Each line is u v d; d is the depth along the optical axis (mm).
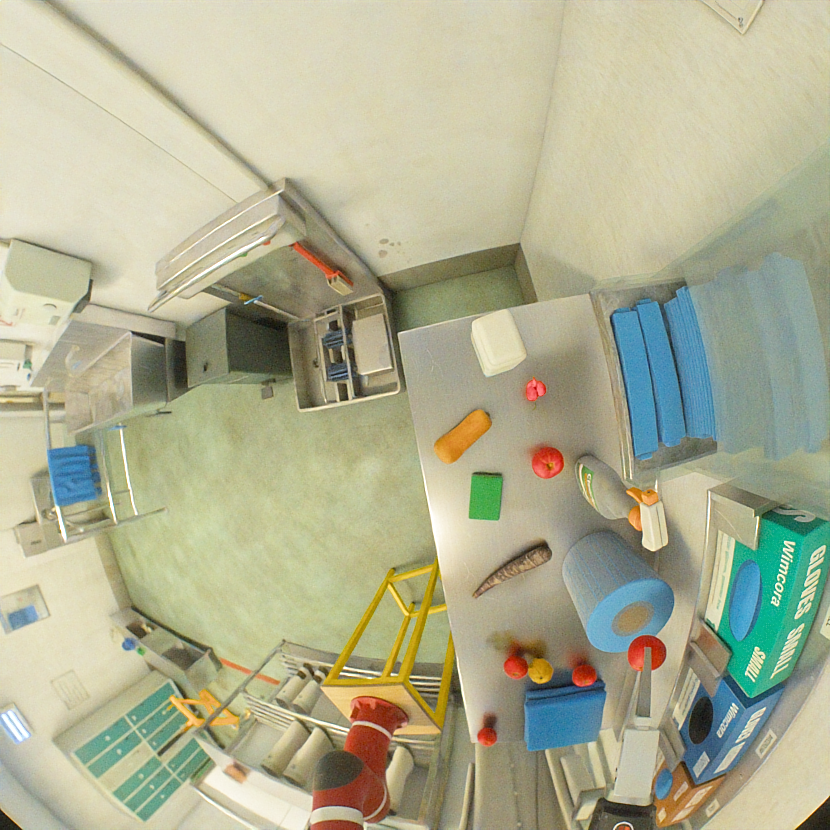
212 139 390
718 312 164
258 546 1750
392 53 319
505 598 548
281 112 400
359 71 348
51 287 433
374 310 1493
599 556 425
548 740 428
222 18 175
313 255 876
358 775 296
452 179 714
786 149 74
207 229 646
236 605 1837
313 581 1635
